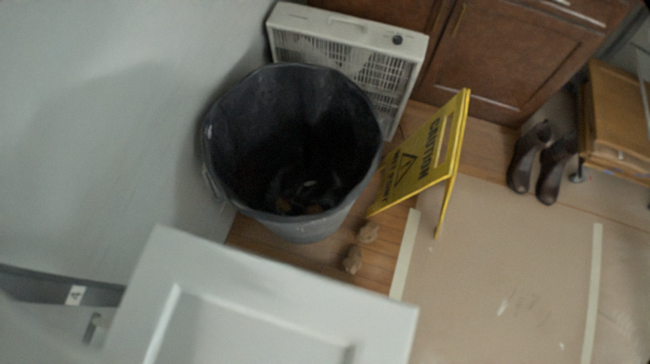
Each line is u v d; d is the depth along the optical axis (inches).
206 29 31.12
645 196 53.86
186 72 30.26
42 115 17.17
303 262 50.67
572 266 49.68
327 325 12.06
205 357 11.72
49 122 17.79
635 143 44.06
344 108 39.08
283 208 51.87
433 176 33.92
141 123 26.29
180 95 30.48
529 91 48.23
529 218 52.78
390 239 51.86
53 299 15.69
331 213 29.74
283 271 12.79
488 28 40.94
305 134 47.07
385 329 11.98
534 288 48.63
